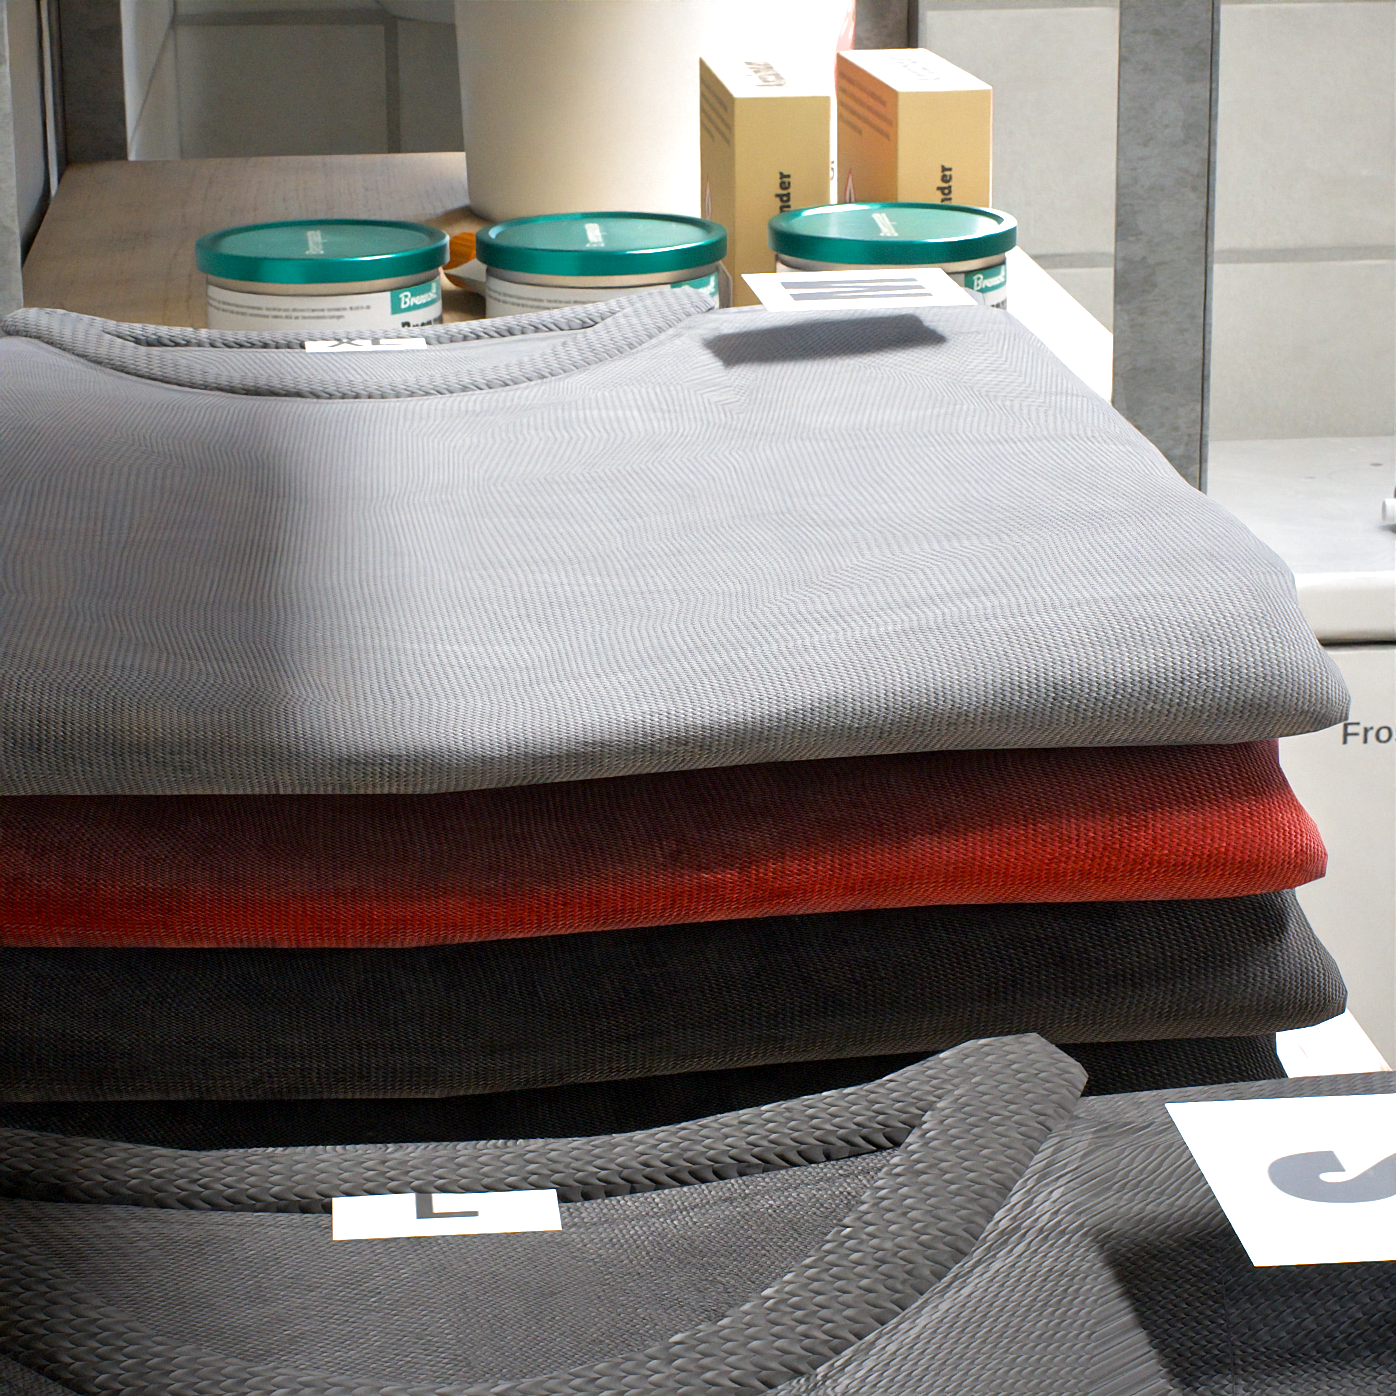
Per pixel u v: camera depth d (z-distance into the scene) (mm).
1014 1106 424
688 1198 410
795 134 1466
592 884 494
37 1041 492
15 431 667
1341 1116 392
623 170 1718
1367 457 3520
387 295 1363
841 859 495
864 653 507
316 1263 396
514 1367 372
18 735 484
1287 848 506
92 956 518
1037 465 615
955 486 606
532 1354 375
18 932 487
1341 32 3635
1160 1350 366
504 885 495
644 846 504
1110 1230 394
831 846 498
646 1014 502
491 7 1730
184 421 684
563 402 700
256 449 661
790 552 575
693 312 785
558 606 552
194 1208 410
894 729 493
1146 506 577
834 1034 499
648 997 508
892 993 502
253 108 3572
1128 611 512
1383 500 3242
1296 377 3722
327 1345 377
